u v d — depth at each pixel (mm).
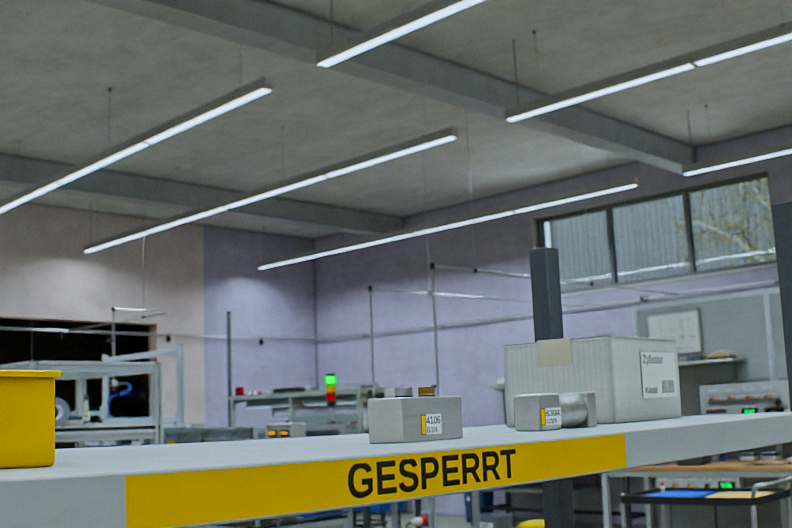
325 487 603
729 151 9608
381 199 11861
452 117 8623
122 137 8799
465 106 7371
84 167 7602
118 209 11807
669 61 5832
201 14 5621
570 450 793
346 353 13555
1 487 458
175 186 10485
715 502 4448
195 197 10652
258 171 10261
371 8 6199
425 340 12470
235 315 13107
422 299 12576
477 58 7173
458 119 8690
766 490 4707
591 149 9878
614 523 10178
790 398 1203
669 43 6967
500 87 7621
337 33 6407
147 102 7854
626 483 9327
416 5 6178
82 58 6812
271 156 9687
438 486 675
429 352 12399
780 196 9168
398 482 648
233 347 13005
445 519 11511
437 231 12491
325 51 5494
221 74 7291
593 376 1159
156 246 12380
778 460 6179
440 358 12250
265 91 5961
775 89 8078
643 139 9155
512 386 1234
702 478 6097
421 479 664
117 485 503
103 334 18321
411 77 6874
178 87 7533
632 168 10438
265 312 13479
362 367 13290
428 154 9851
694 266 9911
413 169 10443
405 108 8315
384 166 10267
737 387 6498
